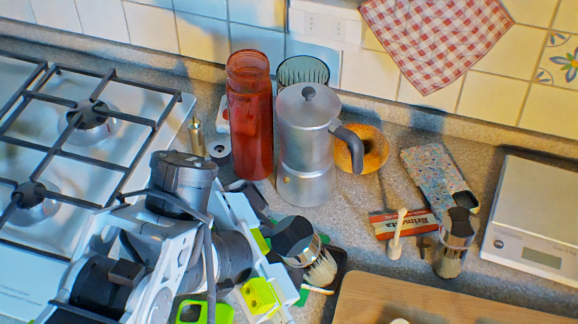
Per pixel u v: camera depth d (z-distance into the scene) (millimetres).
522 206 1070
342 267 1010
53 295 992
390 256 1034
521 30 1022
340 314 954
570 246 1026
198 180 607
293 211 1097
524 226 1044
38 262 1030
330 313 976
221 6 1170
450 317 950
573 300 987
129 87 1286
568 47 1018
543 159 1167
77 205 1056
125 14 1255
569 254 1016
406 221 1076
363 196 1116
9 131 1212
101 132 1205
